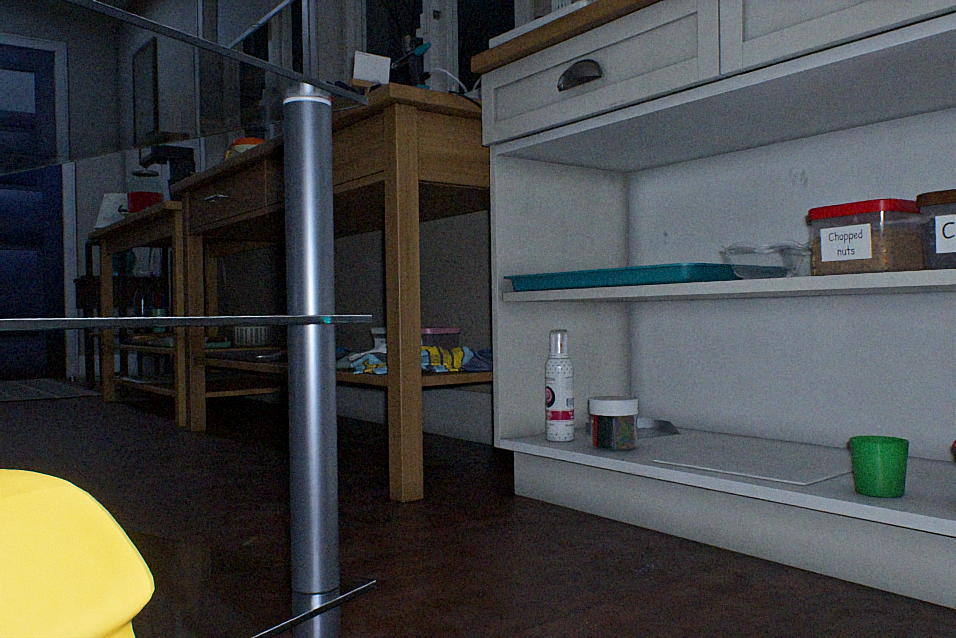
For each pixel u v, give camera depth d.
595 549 1.220
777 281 1.091
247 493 1.652
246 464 1.983
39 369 5.118
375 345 2.196
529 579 1.086
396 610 0.979
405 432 1.549
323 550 0.829
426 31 2.649
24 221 5.070
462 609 0.979
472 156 1.674
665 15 1.197
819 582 1.055
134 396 3.833
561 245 1.665
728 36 1.110
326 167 0.835
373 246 2.756
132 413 3.125
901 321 1.317
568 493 1.483
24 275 5.071
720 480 1.156
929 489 1.066
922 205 0.942
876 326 1.350
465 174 1.663
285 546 1.262
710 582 1.062
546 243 1.640
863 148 1.362
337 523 0.848
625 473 1.370
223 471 1.896
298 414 0.827
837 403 1.407
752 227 1.537
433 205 1.964
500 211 1.567
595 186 1.726
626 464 1.301
